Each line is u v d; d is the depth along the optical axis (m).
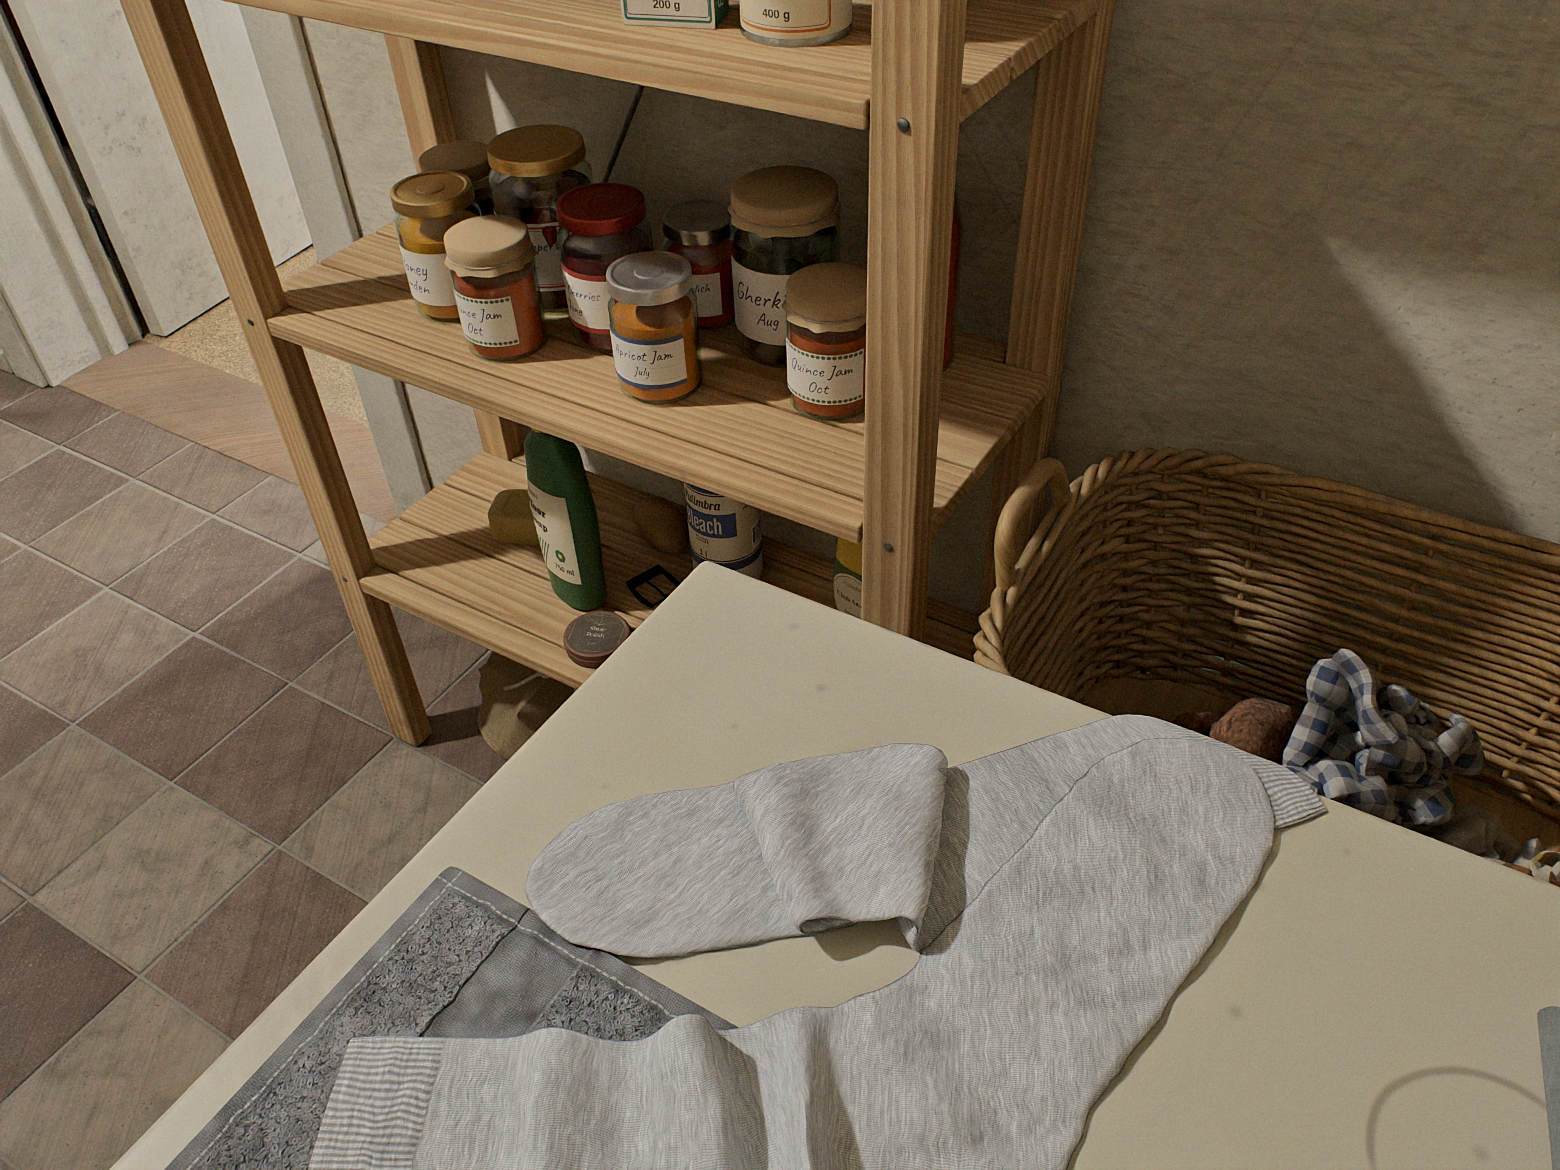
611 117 1.227
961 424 1.023
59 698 1.709
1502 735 0.954
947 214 0.751
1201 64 0.907
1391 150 0.875
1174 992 0.409
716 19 0.811
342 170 1.494
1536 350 0.904
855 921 0.423
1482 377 0.936
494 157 1.090
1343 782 0.865
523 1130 0.370
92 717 1.680
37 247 2.199
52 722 1.676
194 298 2.462
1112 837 0.449
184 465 2.113
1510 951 0.418
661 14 0.813
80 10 2.092
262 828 1.531
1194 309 1.025
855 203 1.137
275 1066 0.396
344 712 1.675
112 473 2.104
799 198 1.007
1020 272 1.030
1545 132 0.819
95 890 1.470
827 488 0.967
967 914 0.429
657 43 0.795
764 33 0.782
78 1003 1.360
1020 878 0.440
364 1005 0.411
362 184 1.490
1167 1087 0.386
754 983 0.417
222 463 2.114
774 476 0.977
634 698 0.517
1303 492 0.940
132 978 1.381
